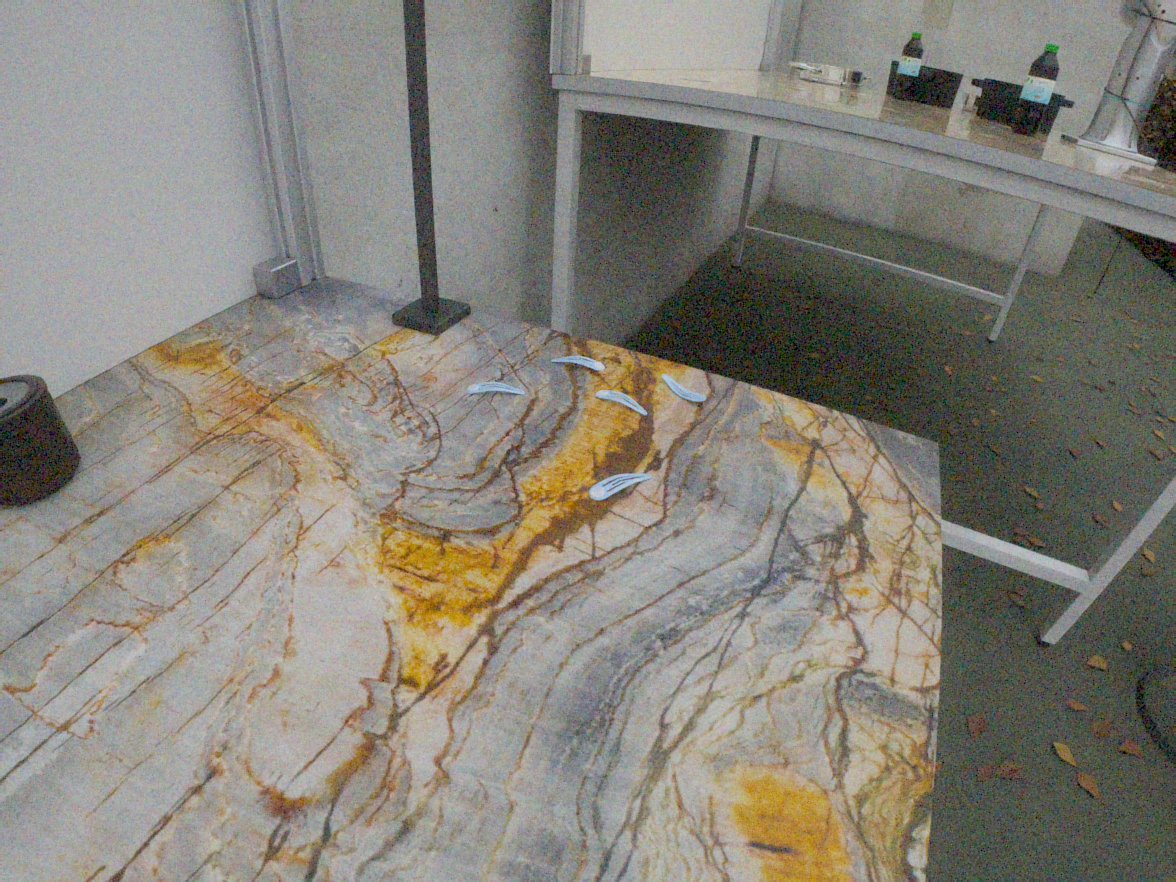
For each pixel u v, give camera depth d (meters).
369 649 0.307
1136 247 4.667
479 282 1.170
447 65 0.858
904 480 0.448
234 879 0.209
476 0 0.854
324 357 0.547
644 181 1.788
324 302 0.645
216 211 0.572
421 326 0.588
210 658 0.291
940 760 0.952
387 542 0.370
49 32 0.368
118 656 0.284
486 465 0.435
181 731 0.257
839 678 0.307
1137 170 0.938
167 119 0.485
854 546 0.389
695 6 1.435
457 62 0.876
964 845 0.830
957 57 2.967
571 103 1.008
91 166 0.438
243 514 0.379
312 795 0.242
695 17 1.460
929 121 0.972
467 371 0.536
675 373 0.553
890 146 0.819
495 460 0.440
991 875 0.789
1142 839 0.813
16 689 0.259
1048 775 0.918
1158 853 0.792
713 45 1.657
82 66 0.400
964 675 1.096
